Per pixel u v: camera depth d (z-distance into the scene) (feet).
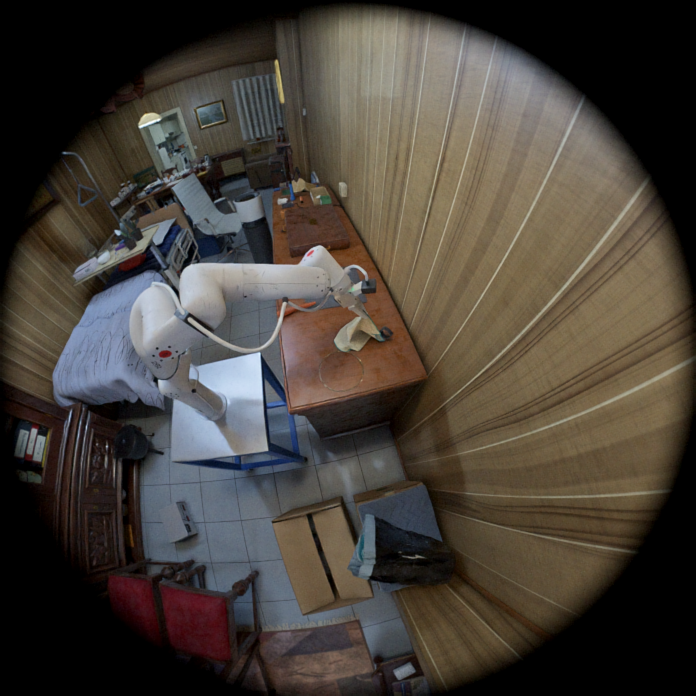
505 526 1.450
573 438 0.869
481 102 0.781
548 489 1.031
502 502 1.510
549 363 1.013
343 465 4.750
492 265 1.296
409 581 1.765
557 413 0.982
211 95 8.765
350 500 4.359
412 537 2.479
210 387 2.830
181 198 5.322
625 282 0.513
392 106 1.601
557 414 0.982
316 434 5.104
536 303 1.028
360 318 2.503
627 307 0.528
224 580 3.262
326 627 2.838
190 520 3.833
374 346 2.831
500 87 0.621
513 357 1.301
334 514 3.171
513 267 1.126
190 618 1.834
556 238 0.782
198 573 3.072
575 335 0.818
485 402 1.683
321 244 3.678
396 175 2.118
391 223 2.657
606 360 0.663
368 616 2.993
